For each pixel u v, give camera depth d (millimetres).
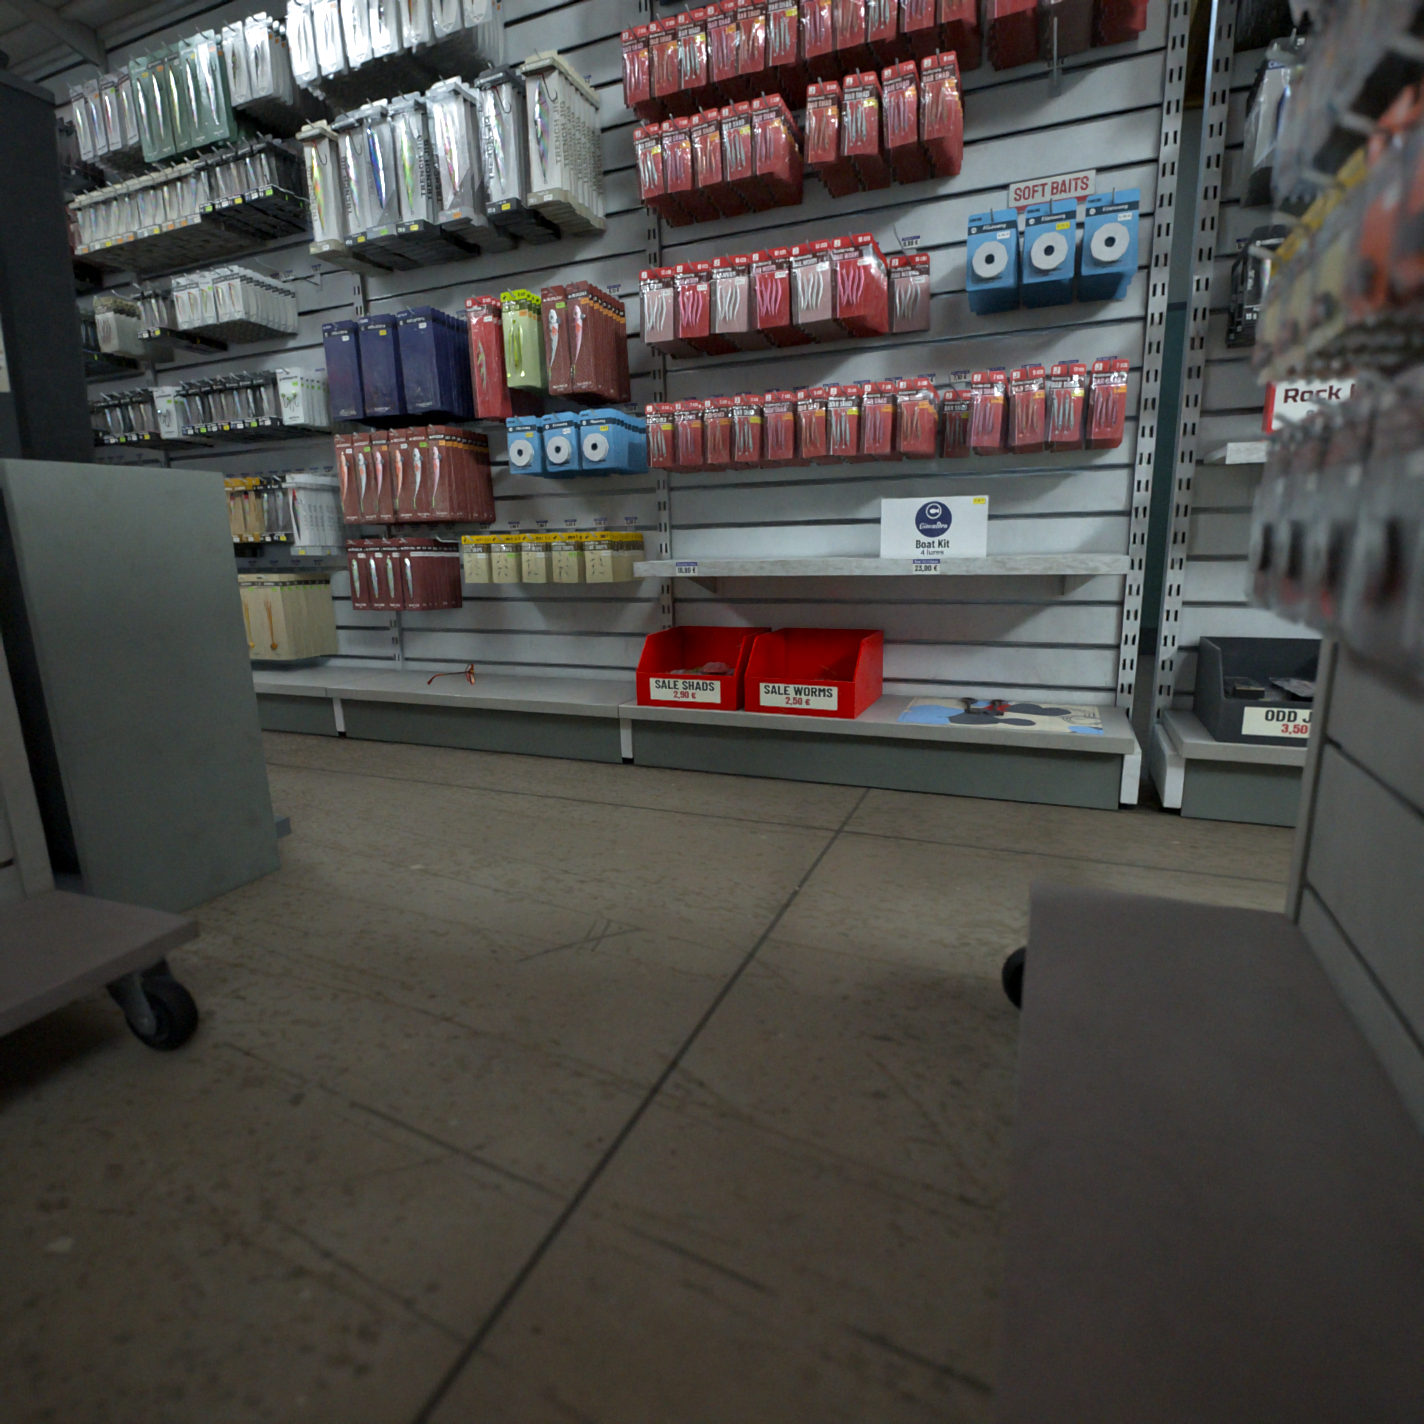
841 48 1457
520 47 1860
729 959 1003
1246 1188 476
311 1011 915
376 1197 651
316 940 1079
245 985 972
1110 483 1584
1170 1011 652
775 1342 525
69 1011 926
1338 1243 438
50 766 1088
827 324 1597
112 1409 493
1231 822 1409
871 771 1642
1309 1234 444
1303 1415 353
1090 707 1650
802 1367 509
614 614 2076
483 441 2113
